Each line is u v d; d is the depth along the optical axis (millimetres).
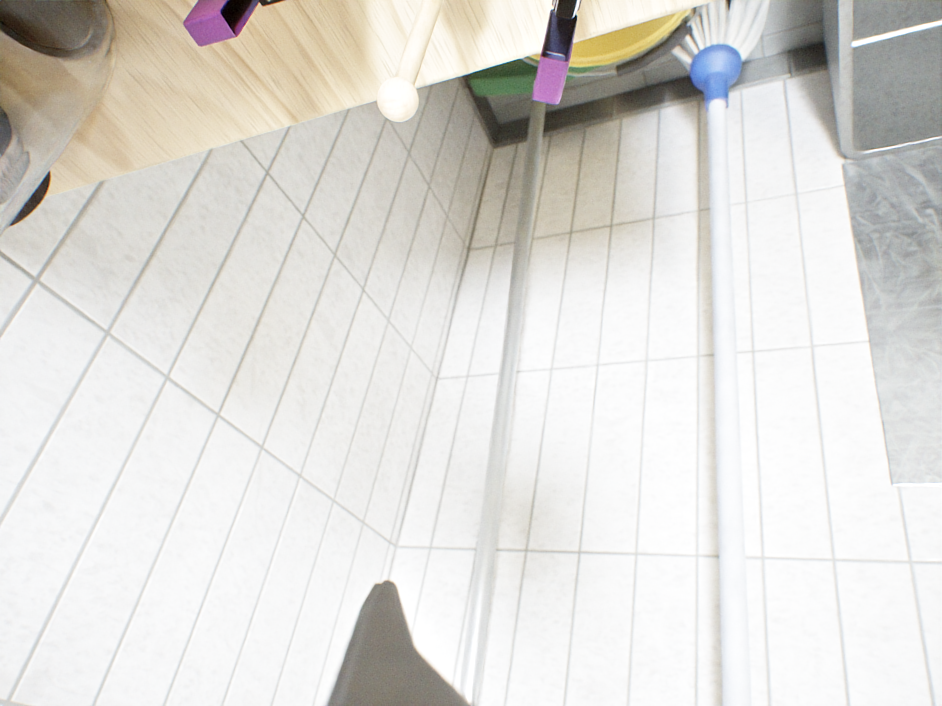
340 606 819
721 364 751
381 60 316
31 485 508
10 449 497
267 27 312
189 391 646
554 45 254
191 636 625
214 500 661
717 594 738
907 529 700
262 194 757
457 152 1217
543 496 888
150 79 348
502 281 1143
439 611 857
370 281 934
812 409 809
